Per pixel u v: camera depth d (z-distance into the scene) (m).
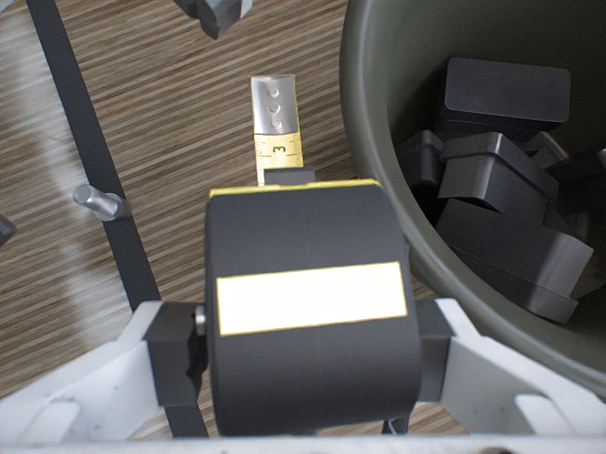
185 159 0.440
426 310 0.091
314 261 0.076
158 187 0.435
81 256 0.421
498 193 0.298
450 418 0.380
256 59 0.463
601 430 0.060
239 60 0.464
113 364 0.075
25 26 0.480
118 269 0.417
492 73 0.337
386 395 0.075
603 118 0.376
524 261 0.244
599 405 0.064
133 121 0.451
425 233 0.181
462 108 0.332
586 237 0.406
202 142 0.444
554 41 0.347
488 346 0.079
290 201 0.083
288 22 0.472
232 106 0.452
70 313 0.410
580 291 0.332
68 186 0.438
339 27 0.469
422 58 0.321
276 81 0.145
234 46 0.467
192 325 0.086
